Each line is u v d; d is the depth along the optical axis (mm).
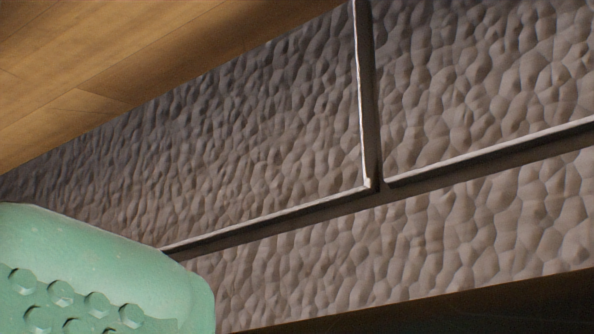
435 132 321
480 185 302
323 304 344
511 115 298
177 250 428
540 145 296
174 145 438
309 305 349
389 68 343
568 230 275
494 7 312
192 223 415
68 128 422
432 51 329
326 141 360
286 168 375
